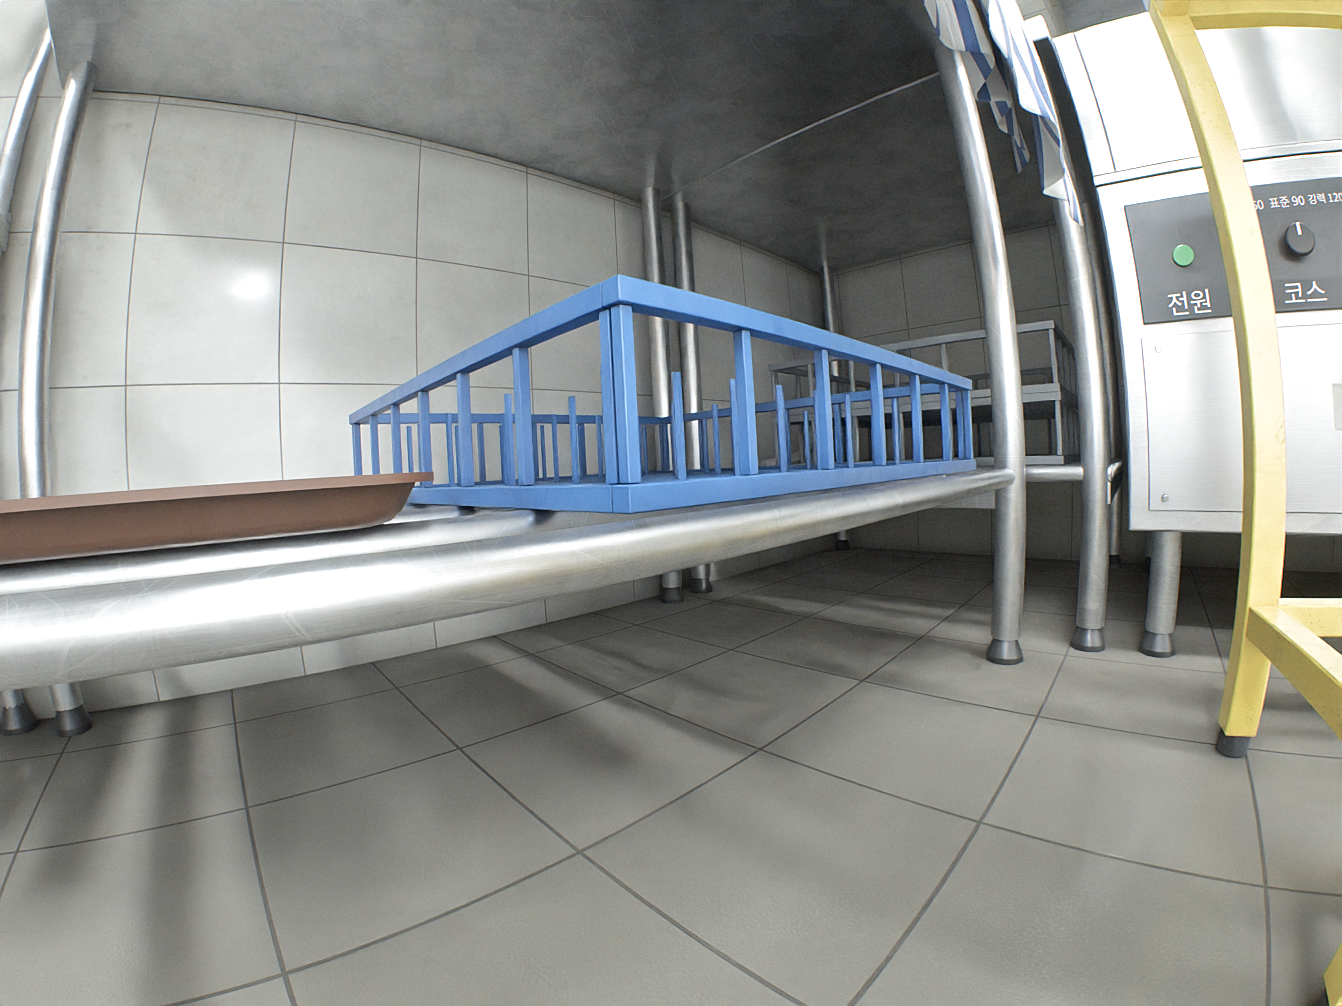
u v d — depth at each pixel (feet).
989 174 1.804
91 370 1.622
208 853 0.970
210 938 0.721
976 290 3.946
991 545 4.051
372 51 1.771
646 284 0.751
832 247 4.304
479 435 2.299
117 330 1.680
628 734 1.689
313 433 2.251
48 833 0.867
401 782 1.390
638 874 1.024
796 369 3.436
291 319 2.162
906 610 2.820
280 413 2.153
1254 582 0.931
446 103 2.219
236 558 0.613
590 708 1.903
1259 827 0.682
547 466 3.064
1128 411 1.696
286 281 2.135
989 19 0.768
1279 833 0.634
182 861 0.921
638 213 3.487
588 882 1.003
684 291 0.801
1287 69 0.909
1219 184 0.882
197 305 1.891
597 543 0.587
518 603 0.544
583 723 1.782
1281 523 0.880
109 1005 0.491
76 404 1.589
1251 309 0.887
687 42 1.922
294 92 1.908
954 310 4.114
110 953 0.601
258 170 1.996
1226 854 0.663
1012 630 1.899
